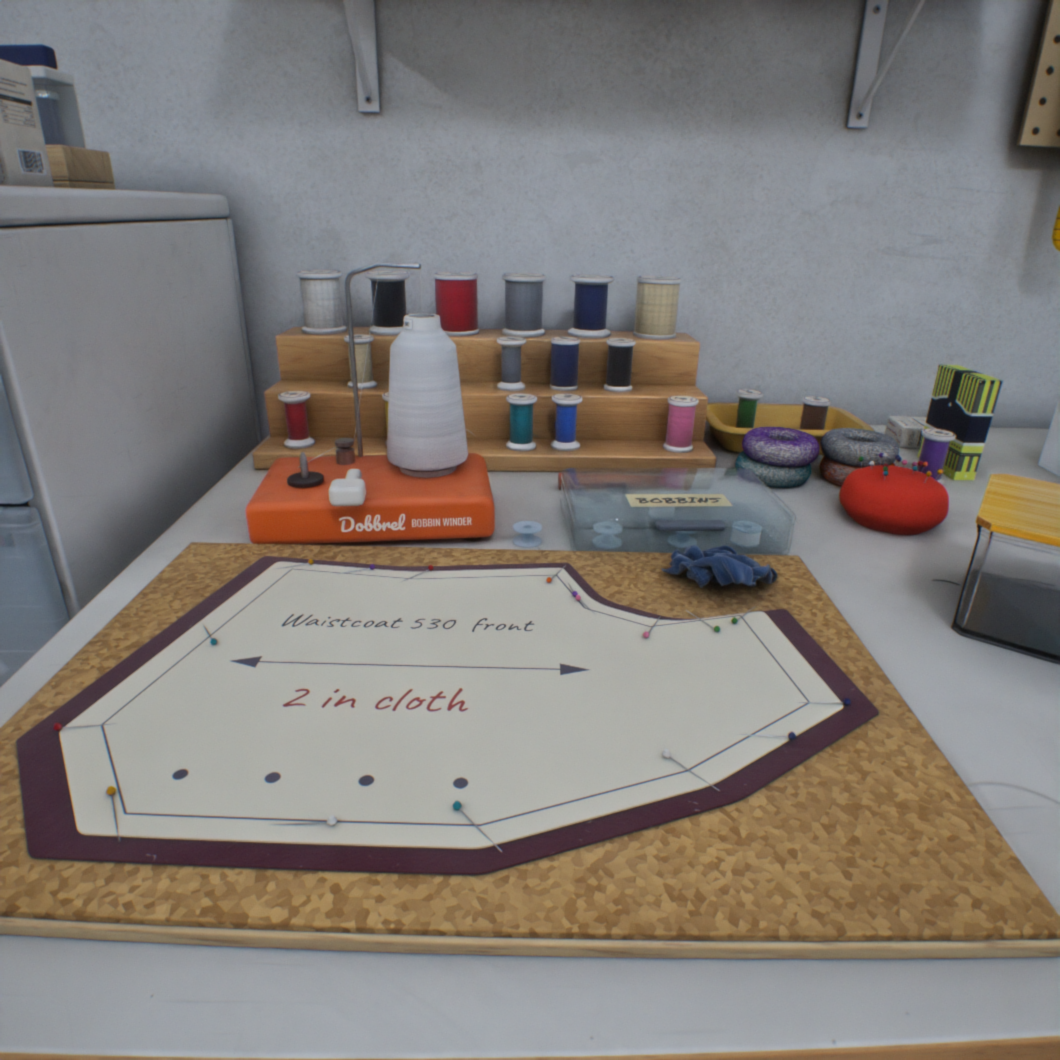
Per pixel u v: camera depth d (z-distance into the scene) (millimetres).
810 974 215
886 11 650
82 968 211
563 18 647
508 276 670
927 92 679
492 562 441
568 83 670
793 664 343
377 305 679
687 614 389
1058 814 275
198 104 668
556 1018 202
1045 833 266
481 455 621
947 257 744
